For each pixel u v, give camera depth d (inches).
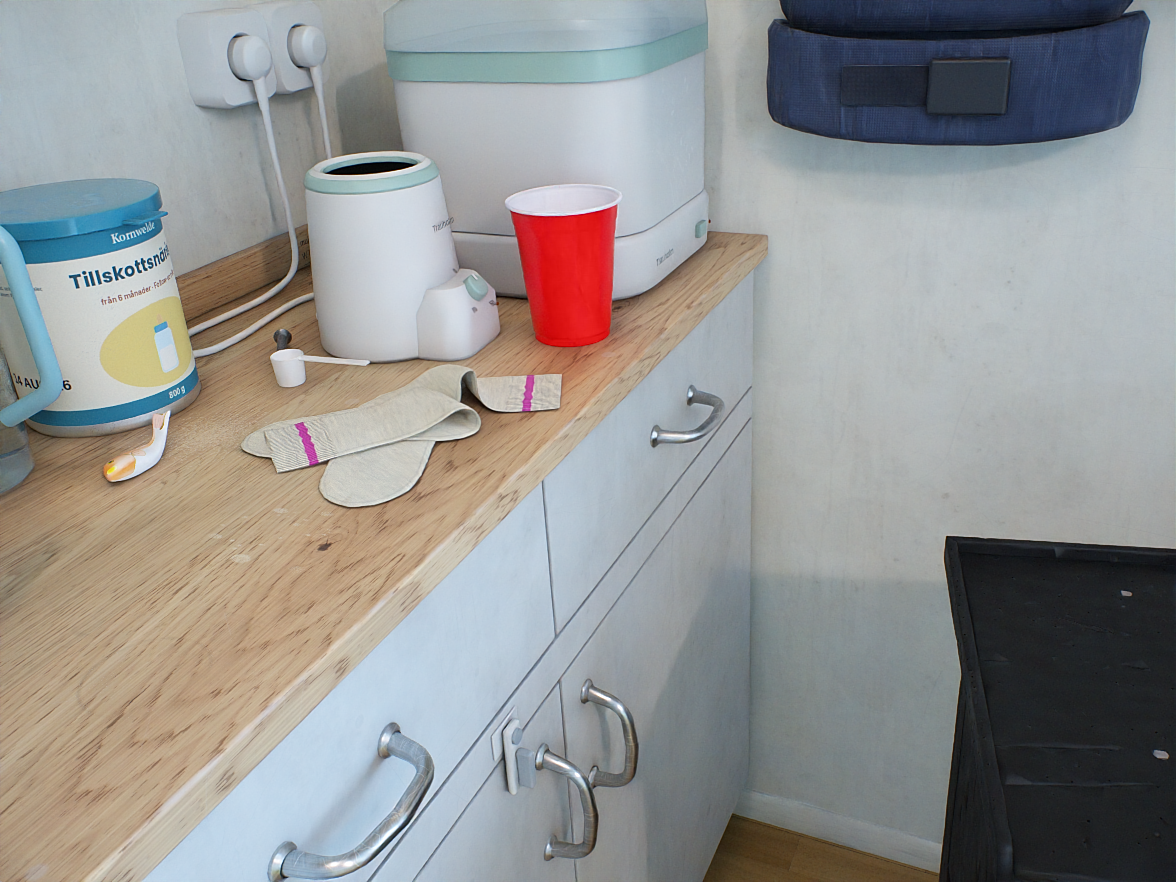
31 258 29.24
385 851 25.80
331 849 23.72
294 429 30.87
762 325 49.69
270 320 39.94
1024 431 46.76
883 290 46.68
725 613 51.07
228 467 29.37
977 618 29.62
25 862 17.26
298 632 22.34
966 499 49.19
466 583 27.59
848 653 55.43
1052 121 38.95
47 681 21.37
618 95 36.47
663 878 47.56
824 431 50.67
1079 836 22.78
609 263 35.38
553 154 37.46
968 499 49.15
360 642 22.63
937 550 50.88
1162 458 44.89
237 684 20.92
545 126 37.13
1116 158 40.94
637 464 37.66
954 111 39.52
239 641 22.18
